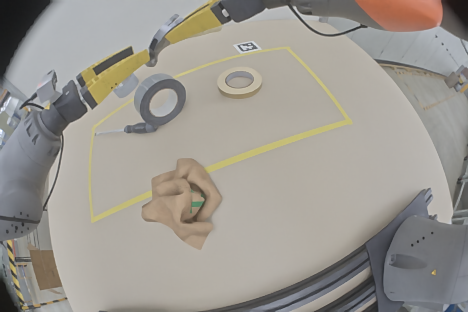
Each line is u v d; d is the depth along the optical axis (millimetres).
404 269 177
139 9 268
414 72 1543
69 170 366
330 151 348
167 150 360
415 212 254
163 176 338
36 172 78
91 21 168
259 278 284
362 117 374
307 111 378
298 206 319
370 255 241
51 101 76
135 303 260
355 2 61
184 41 505
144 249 301
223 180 338
